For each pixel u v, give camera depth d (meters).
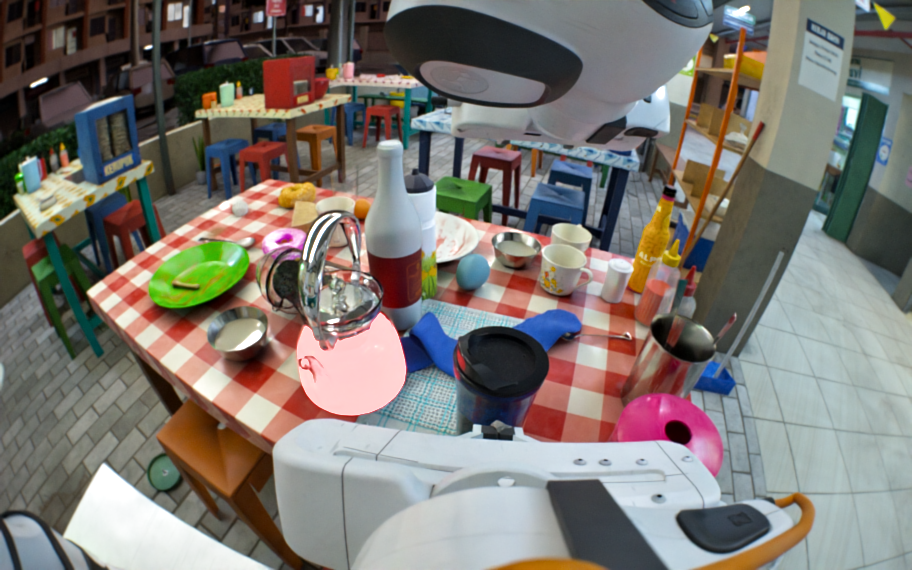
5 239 1.078
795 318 2.031
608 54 0.164
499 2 0.149
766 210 1.312
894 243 3.043
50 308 0.943
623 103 0.220
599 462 0.155
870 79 2.797
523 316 0.661
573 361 0.578
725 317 1.612
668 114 0.284
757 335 1.852
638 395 0.470
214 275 0.648
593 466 0.152
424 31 0.162
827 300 2.290
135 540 0.285
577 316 0.674
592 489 0.078
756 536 0.064
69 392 0.938
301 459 0.118
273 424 0.418
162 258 0.679
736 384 1.524
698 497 0.115
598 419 0.485
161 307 0.551
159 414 1.054
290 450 0.124
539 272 0.784
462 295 0.694
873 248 3.244
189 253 0.666
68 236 1.720
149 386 1.141
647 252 0.704
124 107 1.048
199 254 0.677
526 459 0.160
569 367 0.567
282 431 0.413
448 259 0.736
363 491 0.115
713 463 0.291
